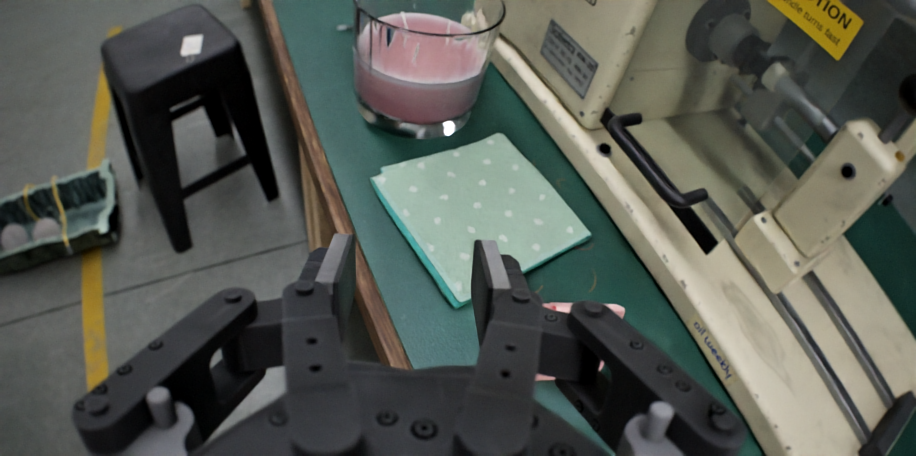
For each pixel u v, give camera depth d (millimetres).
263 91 1535
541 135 458
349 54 485
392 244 353
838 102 608
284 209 1266
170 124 887
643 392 99
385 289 330
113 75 821
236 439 75
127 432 74
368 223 360
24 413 780
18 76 1395
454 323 324
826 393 305
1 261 891
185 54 862
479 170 402
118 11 1732
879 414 300
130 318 990
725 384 322
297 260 1182
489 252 157
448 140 430
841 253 409
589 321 121
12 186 1112
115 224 1080
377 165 397
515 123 462
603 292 361
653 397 96
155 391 81
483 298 144
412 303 327
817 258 333
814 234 312
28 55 1477
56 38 1566
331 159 392
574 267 370
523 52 472
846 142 271
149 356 90
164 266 1091
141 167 1033
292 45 481
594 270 372
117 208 1130
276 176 1328
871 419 296
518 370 93
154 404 79
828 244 317
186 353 93
